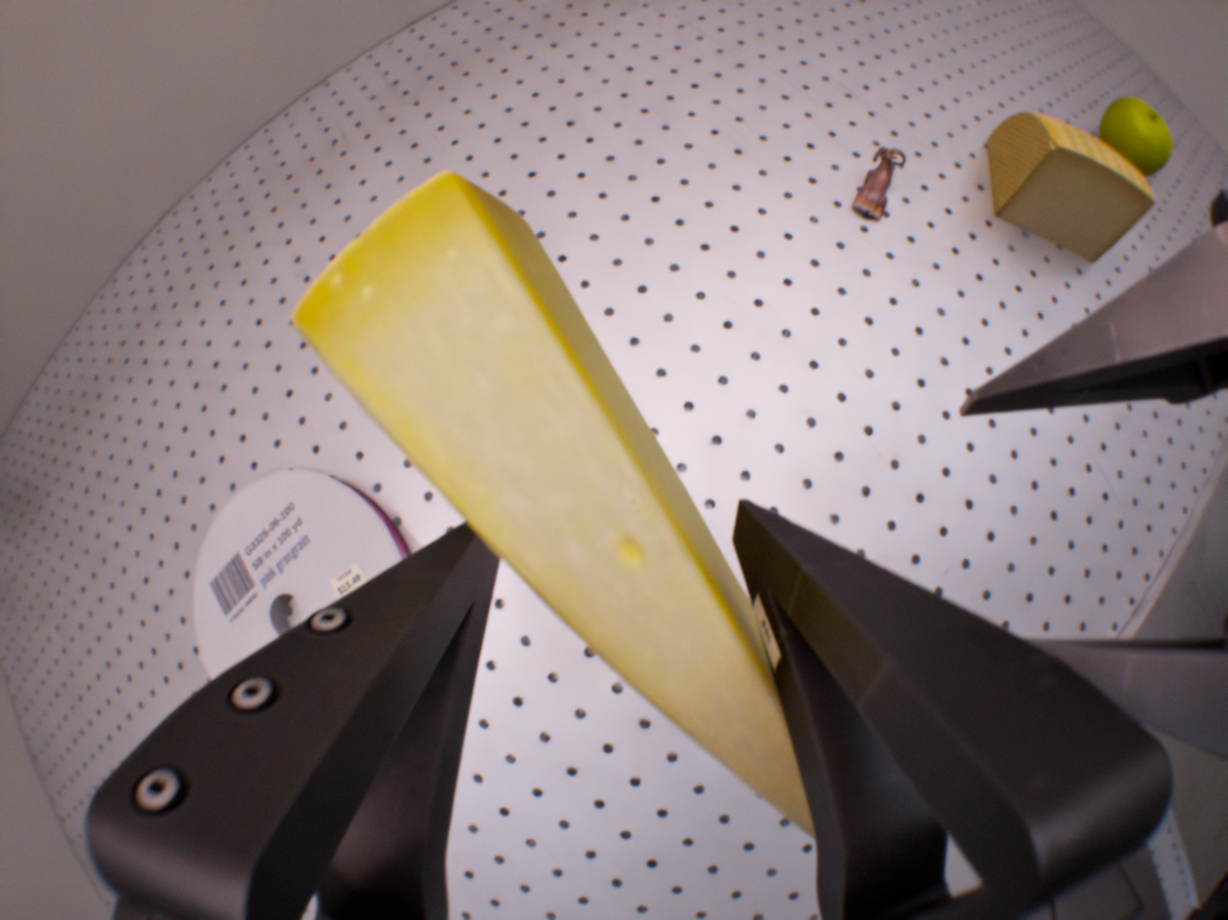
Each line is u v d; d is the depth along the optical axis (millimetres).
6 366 327
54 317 351
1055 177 253
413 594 65
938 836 56
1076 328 64
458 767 72
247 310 349
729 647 76
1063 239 301
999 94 342
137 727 293
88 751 291
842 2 374
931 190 324
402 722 54
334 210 359
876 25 365
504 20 393
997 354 298
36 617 320
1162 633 236
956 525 281
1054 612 263
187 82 297
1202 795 199
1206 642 57
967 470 286
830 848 60
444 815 65
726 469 298
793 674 74
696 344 314
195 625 286
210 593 290
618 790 269
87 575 322
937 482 287
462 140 361
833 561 71
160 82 276
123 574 318
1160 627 238
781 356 308
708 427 303
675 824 262
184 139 341
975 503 282
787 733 80
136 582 316
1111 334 60
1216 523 244
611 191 339
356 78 397
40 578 327
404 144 366
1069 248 306
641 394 310
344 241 351
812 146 340
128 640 307
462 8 404
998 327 301
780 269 319
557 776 272
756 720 79
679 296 320
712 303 318
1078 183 246
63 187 270
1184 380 67
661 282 323
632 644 76
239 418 331
